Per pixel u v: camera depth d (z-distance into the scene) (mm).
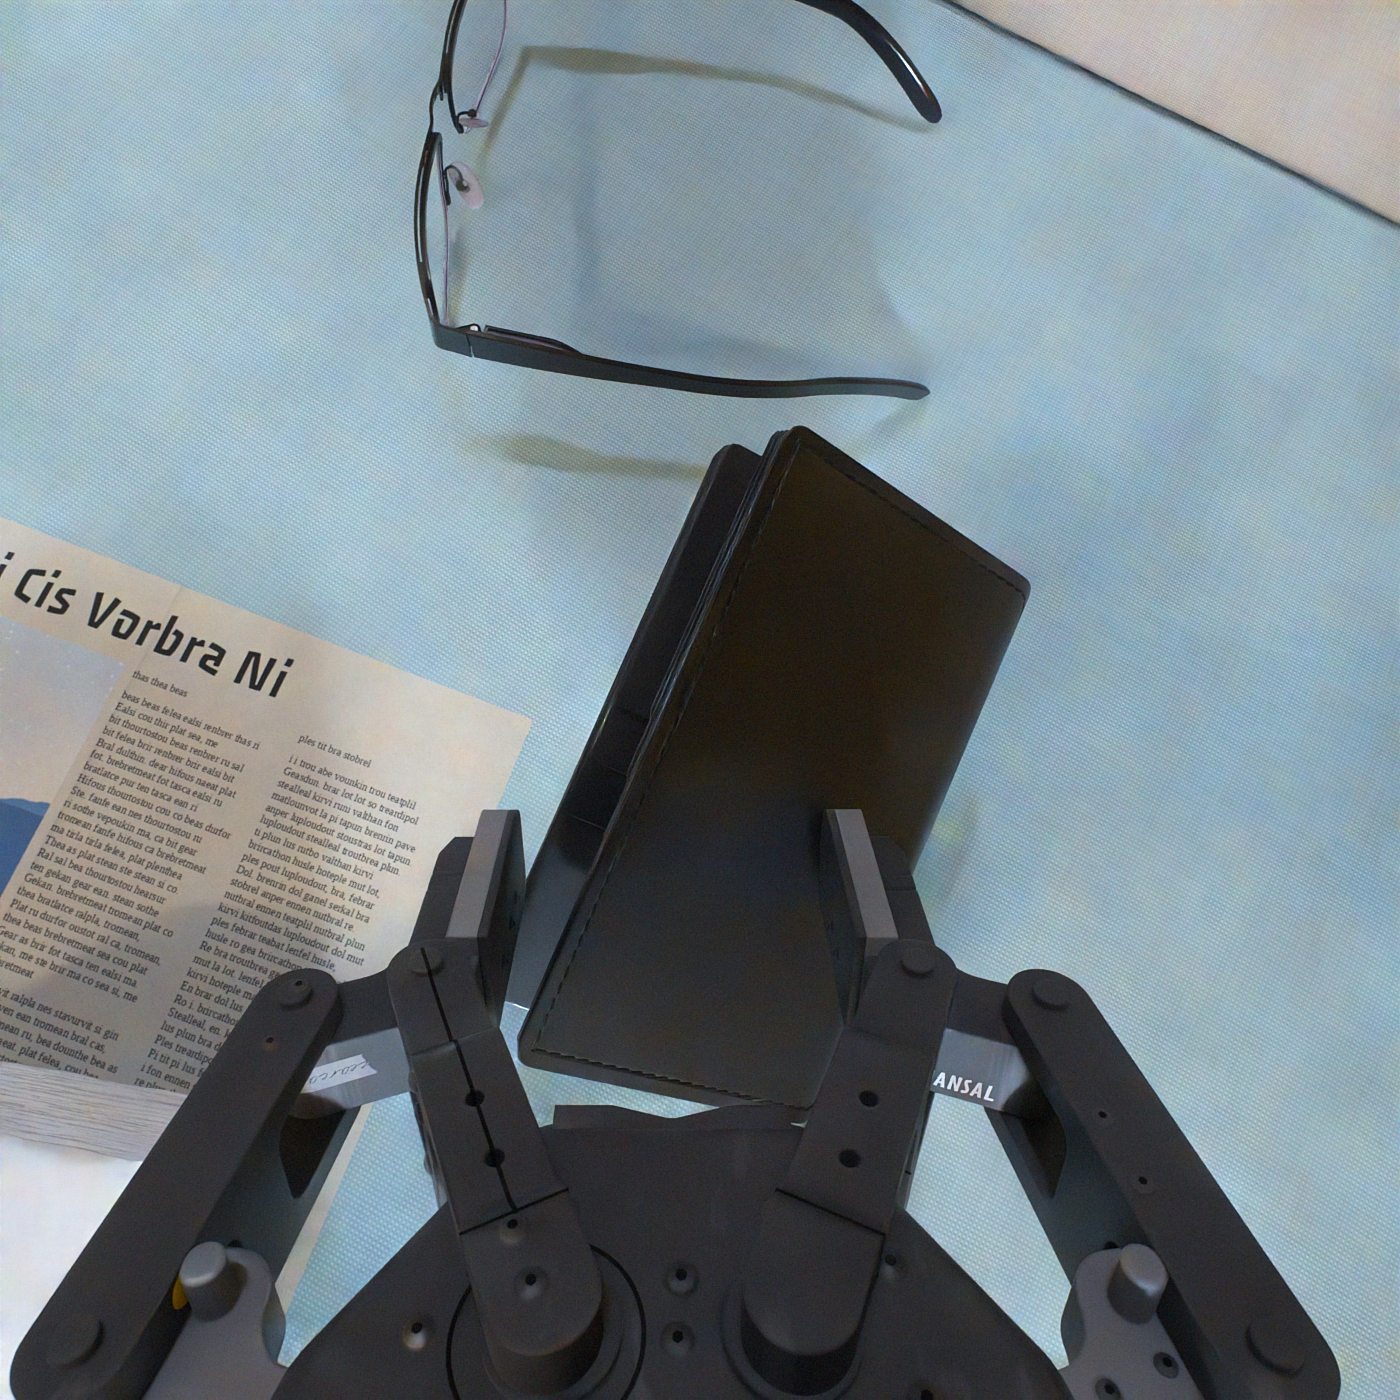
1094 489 297
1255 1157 254
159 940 247
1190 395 307
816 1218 105
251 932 249
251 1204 122
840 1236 103
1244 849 274
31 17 309
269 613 269
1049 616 286
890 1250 110
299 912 251
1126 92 335
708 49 325
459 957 150
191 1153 120
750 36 328
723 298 303
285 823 256
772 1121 126
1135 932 266
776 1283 99
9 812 252
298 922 250
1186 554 294
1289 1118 257
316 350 289
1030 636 284
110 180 297
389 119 309
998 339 307
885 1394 98
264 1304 112
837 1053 127
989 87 330
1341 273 323
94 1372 99
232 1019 244
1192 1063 259
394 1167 239
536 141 311
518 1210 106
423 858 256
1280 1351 99
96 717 259
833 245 310
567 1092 246
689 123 317
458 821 259
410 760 262
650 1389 98
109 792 255
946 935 262
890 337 304
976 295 310
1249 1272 107
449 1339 102
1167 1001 262
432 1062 126
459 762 263
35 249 290
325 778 259
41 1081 228
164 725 260
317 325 291
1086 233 319
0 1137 187
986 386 303
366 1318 104
